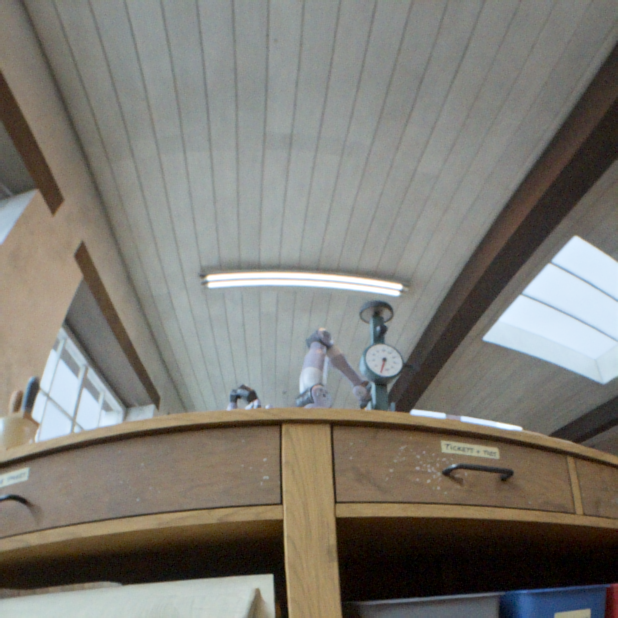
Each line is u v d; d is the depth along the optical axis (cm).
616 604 66.5
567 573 236.7
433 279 182.5
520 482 52.8
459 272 173.0
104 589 42.2
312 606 44.6
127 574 80.0
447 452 49.4
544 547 90.1
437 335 225.5
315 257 157.9
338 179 95.6
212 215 106.4
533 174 76.9
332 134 65.9
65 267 72.3
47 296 70.6
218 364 264.4
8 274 45.1
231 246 135.3
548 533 65.9
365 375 49.3
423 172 90.3
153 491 39.5
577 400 342.0
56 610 37.0
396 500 47.5
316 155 78.1
